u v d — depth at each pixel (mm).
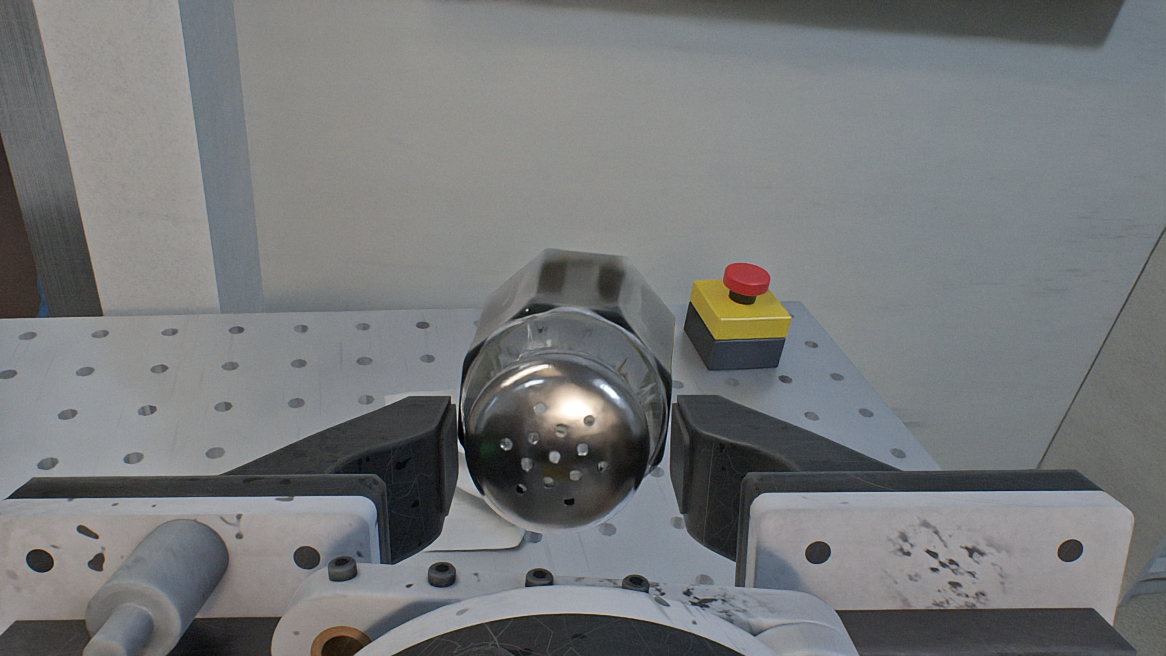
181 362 675
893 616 99
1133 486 1533
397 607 78
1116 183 1390
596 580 83
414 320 765
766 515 96
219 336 710
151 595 83
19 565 95
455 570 80
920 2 1149
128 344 687
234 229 953
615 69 1112
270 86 1035
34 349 667
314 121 1068
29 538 94
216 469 582
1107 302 1536
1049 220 1403
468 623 69
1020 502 98
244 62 1014
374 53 1039
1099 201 1403
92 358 666
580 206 1211
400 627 73
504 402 141
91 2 686
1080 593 100
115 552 95
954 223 1366
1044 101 1276
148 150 757
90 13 690
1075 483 103
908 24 1163
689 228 1268
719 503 149
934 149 1282
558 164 1168
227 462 589
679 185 1225
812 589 99
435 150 1121
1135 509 1530
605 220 1231
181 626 84
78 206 770
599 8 1065
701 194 1241
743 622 79
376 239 1173
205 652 92
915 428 1614
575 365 142
